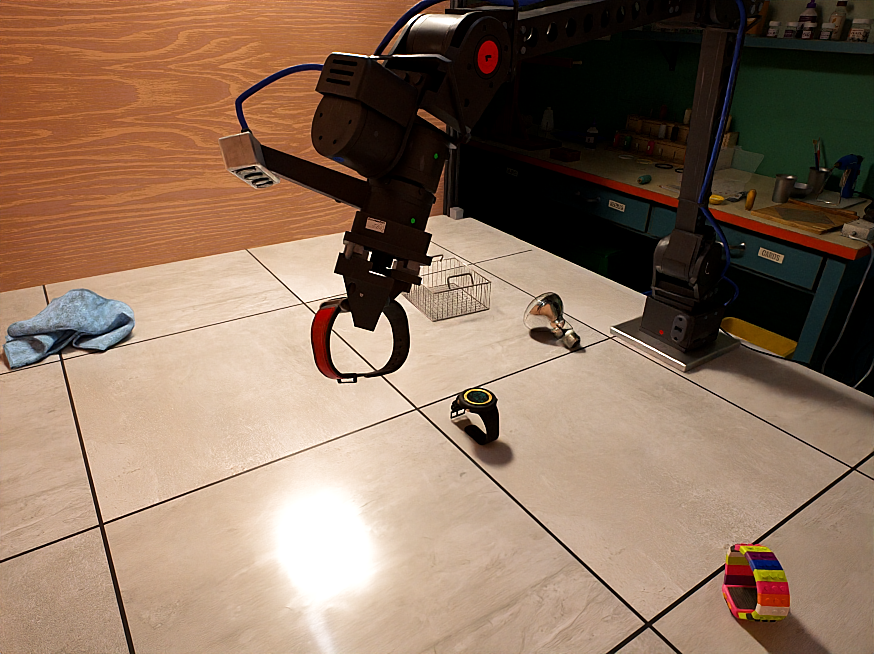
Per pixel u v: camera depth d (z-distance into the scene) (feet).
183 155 4.043
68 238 3.859
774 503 2.320
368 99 1.383
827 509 2.300
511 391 2.954
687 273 3.051
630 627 1.830
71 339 3.183
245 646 1.740
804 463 2.536
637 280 8.123
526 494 2.324
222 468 2.403
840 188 6.465
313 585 1.930
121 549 2.034
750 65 6.911
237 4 3.858
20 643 1.727
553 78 9.371
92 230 3.918
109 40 3.556
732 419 2.801
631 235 8.891
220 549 2.046
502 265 4.425
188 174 4.110
